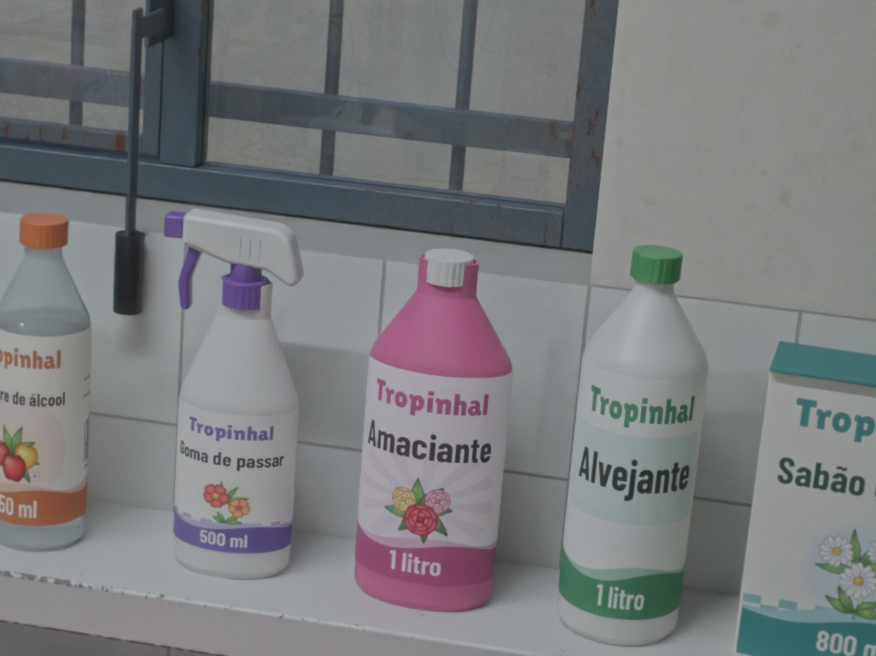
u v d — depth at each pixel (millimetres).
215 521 1450
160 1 1517
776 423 1359
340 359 1517
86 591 1439
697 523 1501
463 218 1557
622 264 1457
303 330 1516
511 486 1520
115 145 1602
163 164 1591
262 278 1431
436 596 1433
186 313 1529
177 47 1561
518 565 1528
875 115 1396
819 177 1414
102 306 1540
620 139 1433
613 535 1384
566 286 1469
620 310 1373
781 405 1355
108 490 1582
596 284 1465
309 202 1576
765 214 1428
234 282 1416
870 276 1427
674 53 1409
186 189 1592
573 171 1531
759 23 1393
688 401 1364
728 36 1399
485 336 1393
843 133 1403
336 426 1532
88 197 1594
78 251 1532
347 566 1502
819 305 1439
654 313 1359
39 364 1438
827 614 1385
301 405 1533
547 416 1499
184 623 1431
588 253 1550
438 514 1415
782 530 1377
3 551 1480
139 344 1543
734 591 1510
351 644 1412
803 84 1399
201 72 1568
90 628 1446
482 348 1390
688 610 1475
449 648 1399
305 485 1550
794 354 1377
